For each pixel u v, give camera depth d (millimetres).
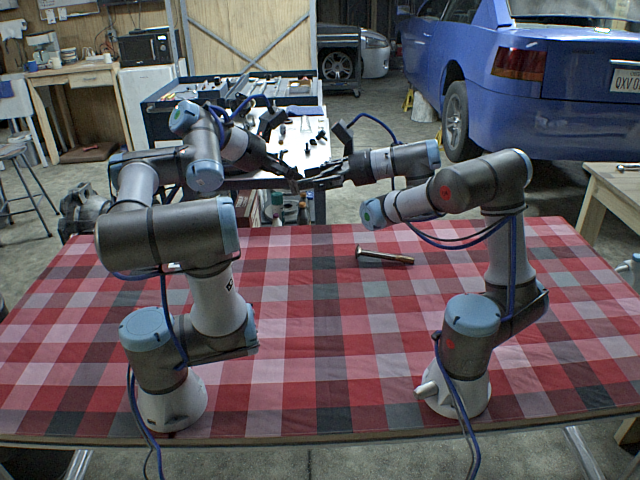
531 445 1455
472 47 2806
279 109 847
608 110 2378
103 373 842
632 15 6083
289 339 925
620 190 1386
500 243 713
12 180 3706
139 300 1044
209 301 609
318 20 7774
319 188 883
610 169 1544
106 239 493
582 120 2409
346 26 6336
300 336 933
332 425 741
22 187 3551
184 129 719
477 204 651
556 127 2455
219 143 747
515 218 679
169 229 509
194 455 1458
